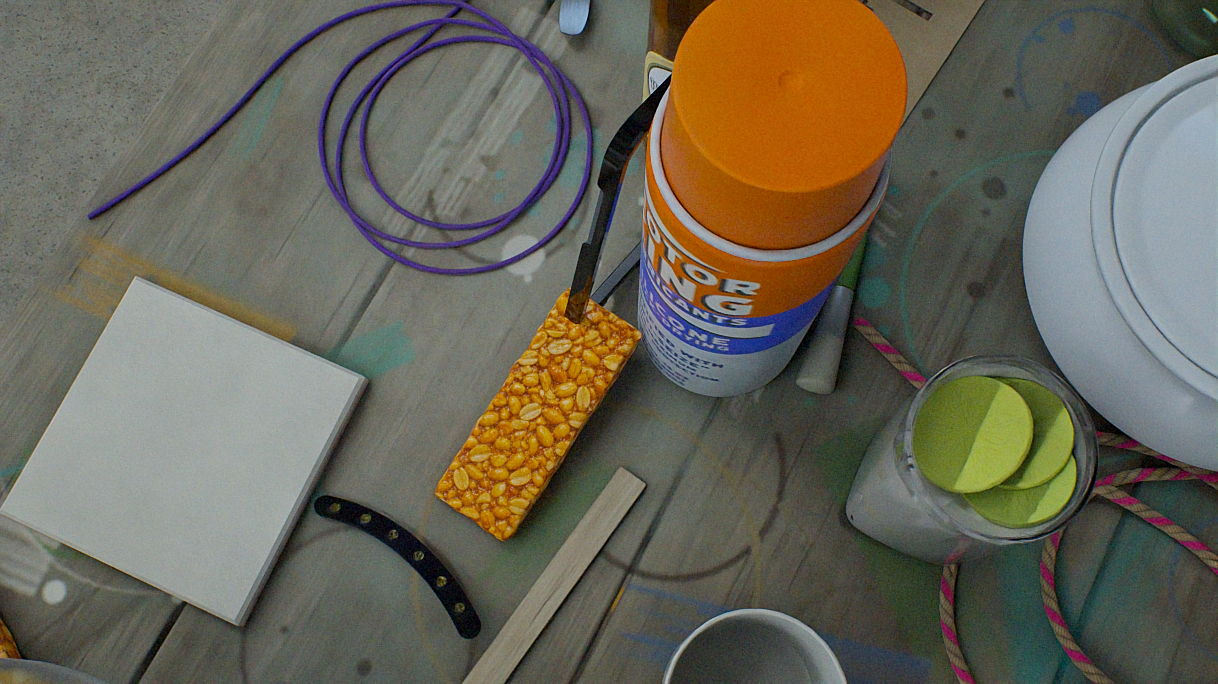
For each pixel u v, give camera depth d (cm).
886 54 33.8
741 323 43.6
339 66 61.2
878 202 37.3
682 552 54.4
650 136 38.5
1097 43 61.3
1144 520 54.7
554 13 61.9
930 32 61.4
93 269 58.3
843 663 53.1
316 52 61.4
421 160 59.7
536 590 53.6
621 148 41.4
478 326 57.4
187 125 60.3
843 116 33.3
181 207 59.1
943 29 61.4
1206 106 51.2
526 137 60.1
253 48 61.5
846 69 33.7
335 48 61.5
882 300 57.6
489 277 58.1
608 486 54.9
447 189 59.3
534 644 53.4
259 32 61.7
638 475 55.4
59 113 155.1
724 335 45.5
